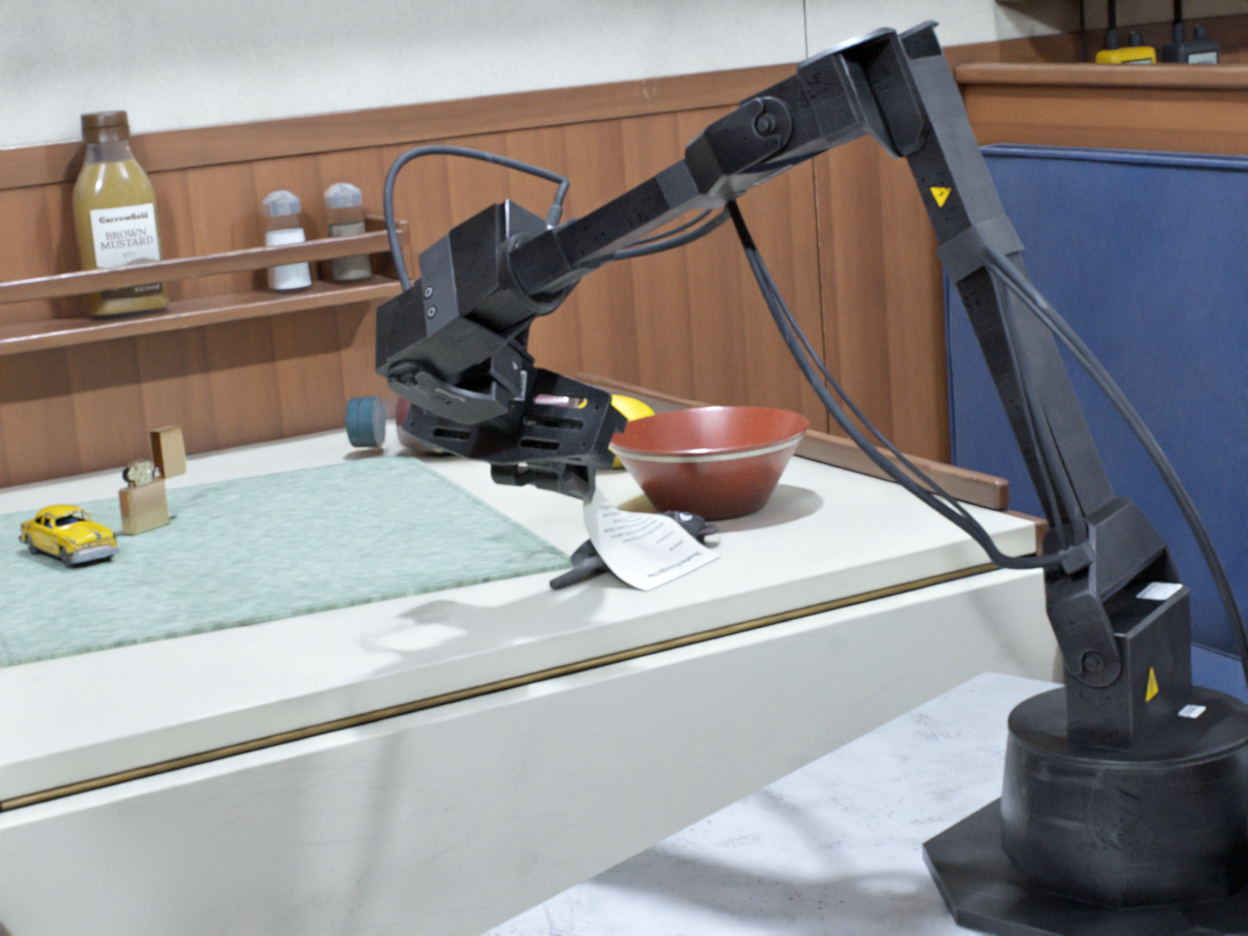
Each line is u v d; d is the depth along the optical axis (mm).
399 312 1314
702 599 1445
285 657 1390
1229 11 2526
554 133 2142
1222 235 2010
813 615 1518
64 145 1916
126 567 1620
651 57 2180
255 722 1306
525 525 1669
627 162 2185
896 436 2395
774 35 2243
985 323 1111
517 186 2132
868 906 1141
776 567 1505
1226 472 2060
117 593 1552
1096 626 1083
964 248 1101
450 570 1544
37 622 1495
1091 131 2202
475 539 1622
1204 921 1074
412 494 1777
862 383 2363
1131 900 1093
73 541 1614
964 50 2355
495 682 1380
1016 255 1132
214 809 1274
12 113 1893
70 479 1950
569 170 2156
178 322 1904
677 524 1555
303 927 1313
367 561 1585
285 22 1996
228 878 1285
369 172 2057
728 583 1476
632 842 1416
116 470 1972
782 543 1564
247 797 1283
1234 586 2076
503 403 1347
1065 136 2237
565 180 1440
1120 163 2111
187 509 1785
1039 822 1114
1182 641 1149
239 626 1463
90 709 1318
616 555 1495
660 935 1126
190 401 2009
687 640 1439
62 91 1911
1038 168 2210
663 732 1414
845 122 1095
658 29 2179
